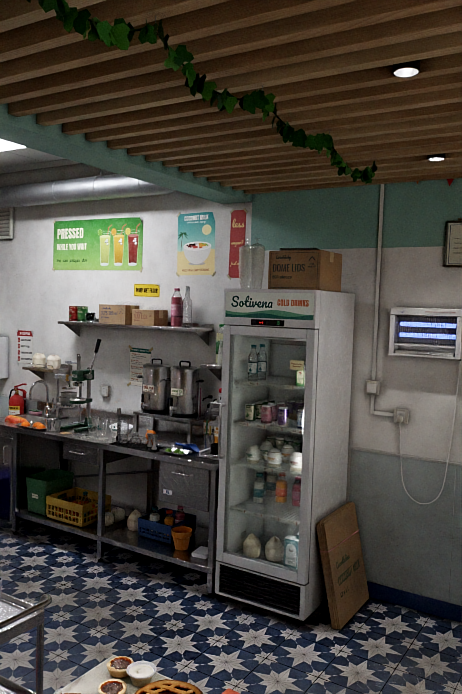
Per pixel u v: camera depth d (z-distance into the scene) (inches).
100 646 133.36
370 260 157.43
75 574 168.34
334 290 148.08
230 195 165.40
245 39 74.26
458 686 123.13
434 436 150.69
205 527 186.85
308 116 102.24
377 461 158.21
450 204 146.85
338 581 145.49
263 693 118.88
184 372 176.71
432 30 69.07
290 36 71.79
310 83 89.11
